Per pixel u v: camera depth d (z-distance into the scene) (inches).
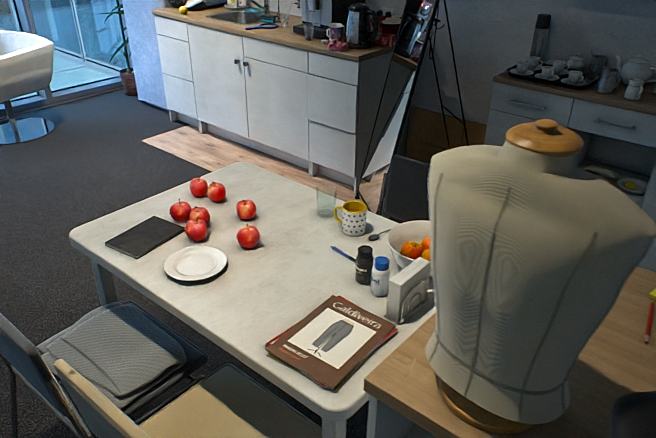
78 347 71.84
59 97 206.76
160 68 192.20
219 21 162.22
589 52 122.50
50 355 71.52
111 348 71.47
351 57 132.86
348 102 138.57
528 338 35.96
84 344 72.23
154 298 65.96
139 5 186.48
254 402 66.28
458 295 38.43
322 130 148.24
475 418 41.82
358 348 56.87
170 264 69.21
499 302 35.95
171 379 69.60
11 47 183.37
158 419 64.18
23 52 165.30
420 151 157.96
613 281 32.67
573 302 33.44
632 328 51.61
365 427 85.46
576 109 111.37
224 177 91.46
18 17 193.09
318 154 152.52
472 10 135.51
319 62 140.25
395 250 70.56
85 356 70.63
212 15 169.10
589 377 46.39
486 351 38.80
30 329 103.48
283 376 54.55
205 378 69.75
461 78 143.83
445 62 145.04
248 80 159.50
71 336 73.50
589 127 111.07
